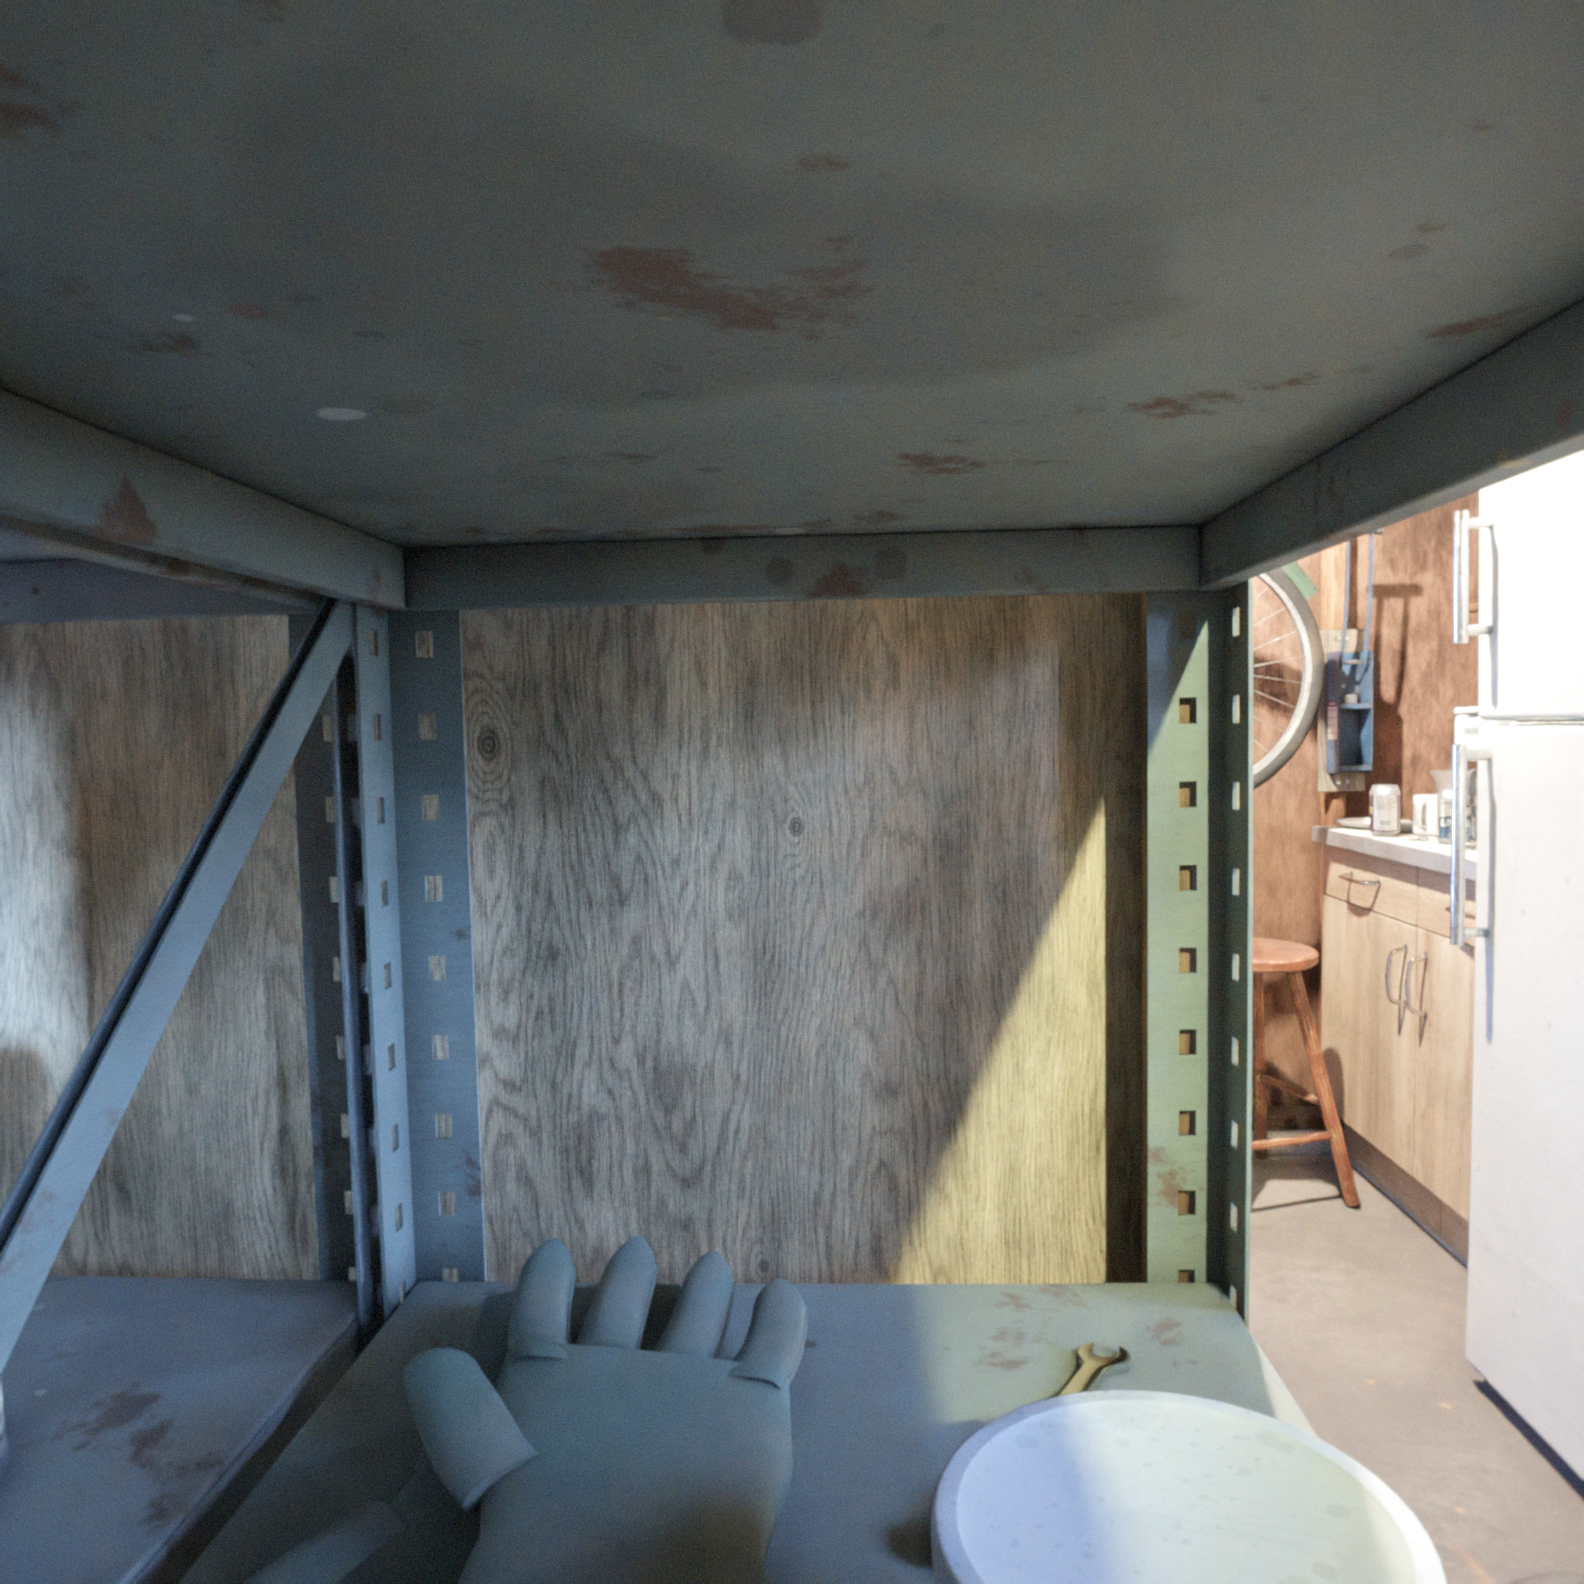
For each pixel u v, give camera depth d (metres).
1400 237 0.210
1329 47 0.150
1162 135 0.172
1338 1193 2.927
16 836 0.610
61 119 0.160
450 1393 0.382
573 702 0.592
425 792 0.551
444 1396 0.380
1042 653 0.579
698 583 0.526
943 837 0.587
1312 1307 2.357
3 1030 0.616
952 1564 0.261
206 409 0.304
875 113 0.165
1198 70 0.155
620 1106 0.603
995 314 0.248
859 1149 0.598
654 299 0.235
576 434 0.340
